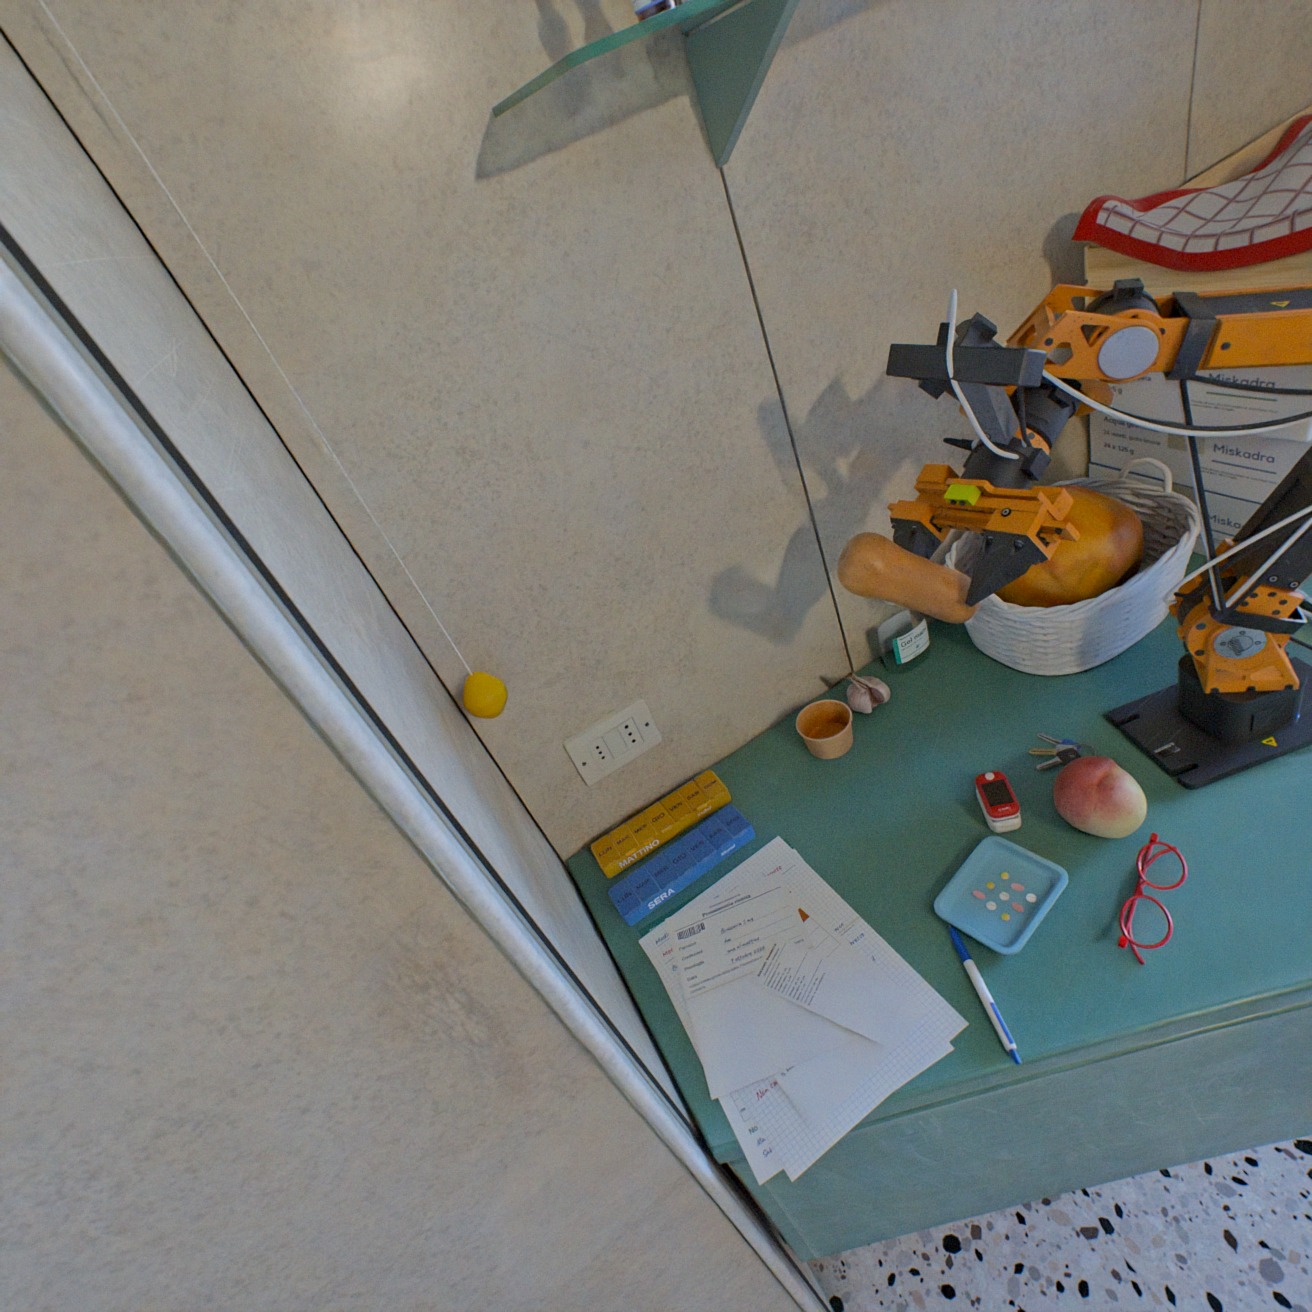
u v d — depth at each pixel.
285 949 0.417
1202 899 0.711
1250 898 0.698
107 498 0.298
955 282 0.921
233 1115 0.447
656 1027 0.795
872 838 0.885
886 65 0.777
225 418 0.472
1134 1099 0.722
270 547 0.384
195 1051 0.418
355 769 0.396
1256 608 0.718
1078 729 0.904
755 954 0.816
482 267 0.692
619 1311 0.748
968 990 0.718
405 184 0.641
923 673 1.066
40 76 0.530
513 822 0.742
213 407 0.453
